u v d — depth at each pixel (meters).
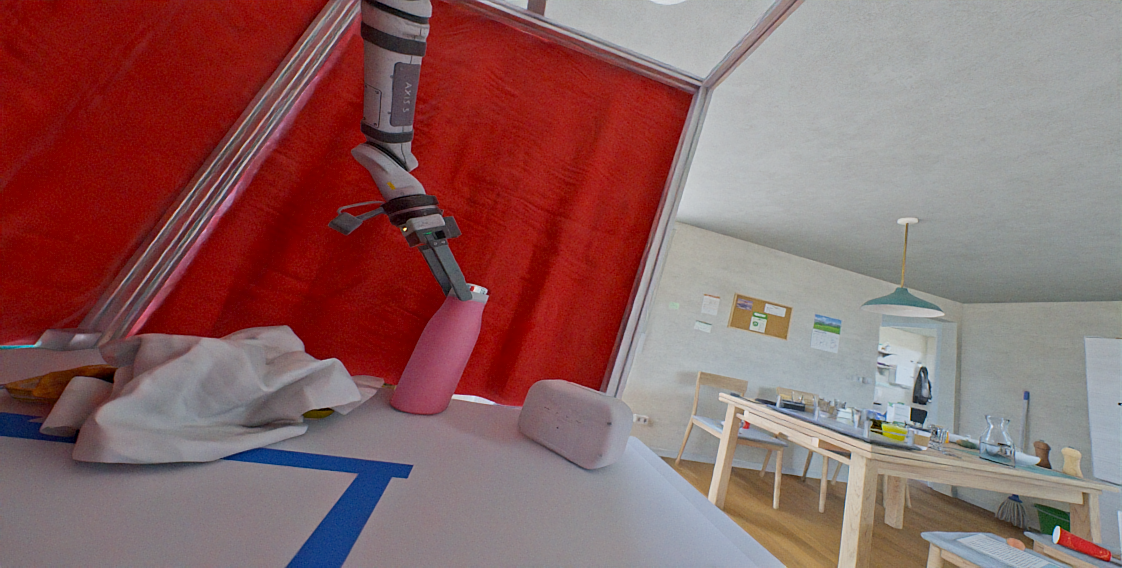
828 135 1.517
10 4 0.276
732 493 2.049
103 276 0.414
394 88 0.336
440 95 0.612
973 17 0.947
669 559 0.229
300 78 0.527
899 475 1.300
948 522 2.329
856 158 1.631
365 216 0.399
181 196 0.453
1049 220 1.804
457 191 0.600
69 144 0.353
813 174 1.831
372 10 0.283
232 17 0.446
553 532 0.233
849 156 1.627
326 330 0.493
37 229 0.354
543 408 0.405
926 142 1.439
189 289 0.465
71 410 0.225
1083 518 1.482
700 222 2.819
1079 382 2.670
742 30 1.120
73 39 0.318
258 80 0.504
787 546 1.558
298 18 0.526
